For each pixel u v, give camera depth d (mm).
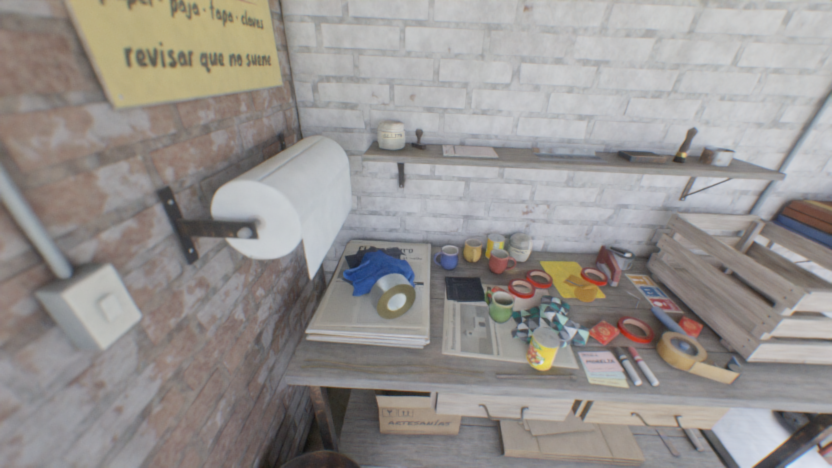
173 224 627
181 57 627
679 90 1120
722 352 986
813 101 1124
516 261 1398
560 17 1021
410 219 1428
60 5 425
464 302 1143
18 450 403
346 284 1135
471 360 920
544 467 1284
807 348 902
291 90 1146
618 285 1270
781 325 856
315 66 1118
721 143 1208
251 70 871
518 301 1159
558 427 1359
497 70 1105
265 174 672
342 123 1217
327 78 1138
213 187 748
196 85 670
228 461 863
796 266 1094
